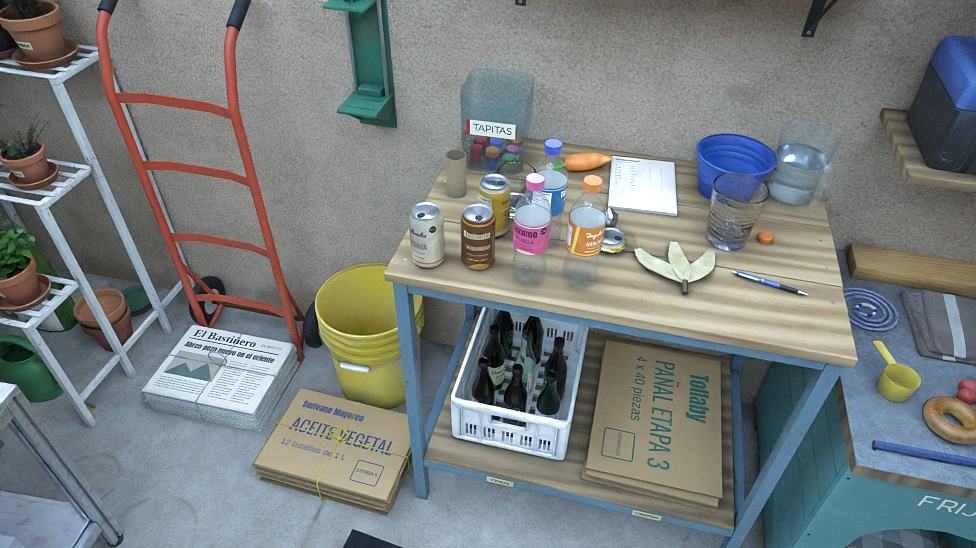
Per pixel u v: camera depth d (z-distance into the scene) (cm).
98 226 231.1
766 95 146.0
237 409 193.8
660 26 141.8
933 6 127.3
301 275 222.5
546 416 167.2
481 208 124.0
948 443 124.7
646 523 181.1
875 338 144.3
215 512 181.0
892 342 143.5
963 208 152.2
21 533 160.3
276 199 202.2
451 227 138.7
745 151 150.5
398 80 165.4
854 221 160.9
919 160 126.0
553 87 156.8
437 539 176.6
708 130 154.6
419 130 173.6
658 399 180.6
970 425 124.1
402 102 169.3
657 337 123.0
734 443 177.1
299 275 222.7
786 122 148.9
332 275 218.8
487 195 128.9
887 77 137.6
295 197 199.8
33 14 167.9
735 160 152.6
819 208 146.2
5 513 163.9
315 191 196.3
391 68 162.9
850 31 133.6
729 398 186.3
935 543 170.9
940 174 122.6
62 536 159.9
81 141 177.6
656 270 127.8
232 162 196.6
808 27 134.5
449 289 126.4
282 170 194.0
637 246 135.3
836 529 142.5
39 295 178.7
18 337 194.9
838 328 119.2
